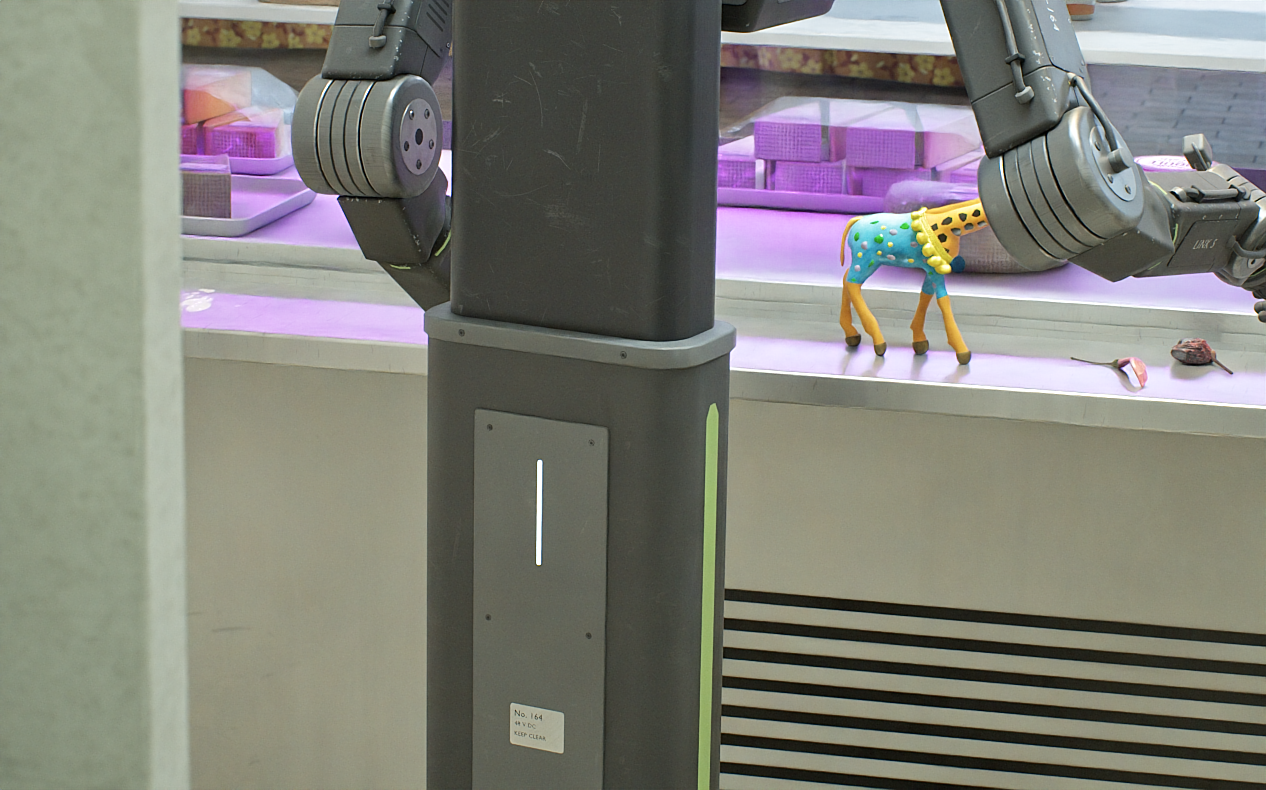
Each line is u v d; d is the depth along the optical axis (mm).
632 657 2436
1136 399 2884
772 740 3299
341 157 2490
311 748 3424
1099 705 3212
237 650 3422
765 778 3311
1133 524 3168
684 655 2440
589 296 2415
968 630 3229
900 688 3258
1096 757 3224
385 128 2471
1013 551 3202
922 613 3235
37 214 1038
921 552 3224
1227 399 2880
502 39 2411
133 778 1071
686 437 2403
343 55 2517
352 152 2484
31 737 1077
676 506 2411
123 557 1055
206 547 3406
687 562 2426
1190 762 3202
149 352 1044
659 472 2402
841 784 3291
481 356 2450
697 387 2403
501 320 2454
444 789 2537
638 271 2392
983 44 2347
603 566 2431
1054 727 3228
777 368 2965
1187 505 3152
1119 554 3177
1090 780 3230
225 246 3314
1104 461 3163
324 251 3290
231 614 3415
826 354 3022
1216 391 2908
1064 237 2306
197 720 3449
